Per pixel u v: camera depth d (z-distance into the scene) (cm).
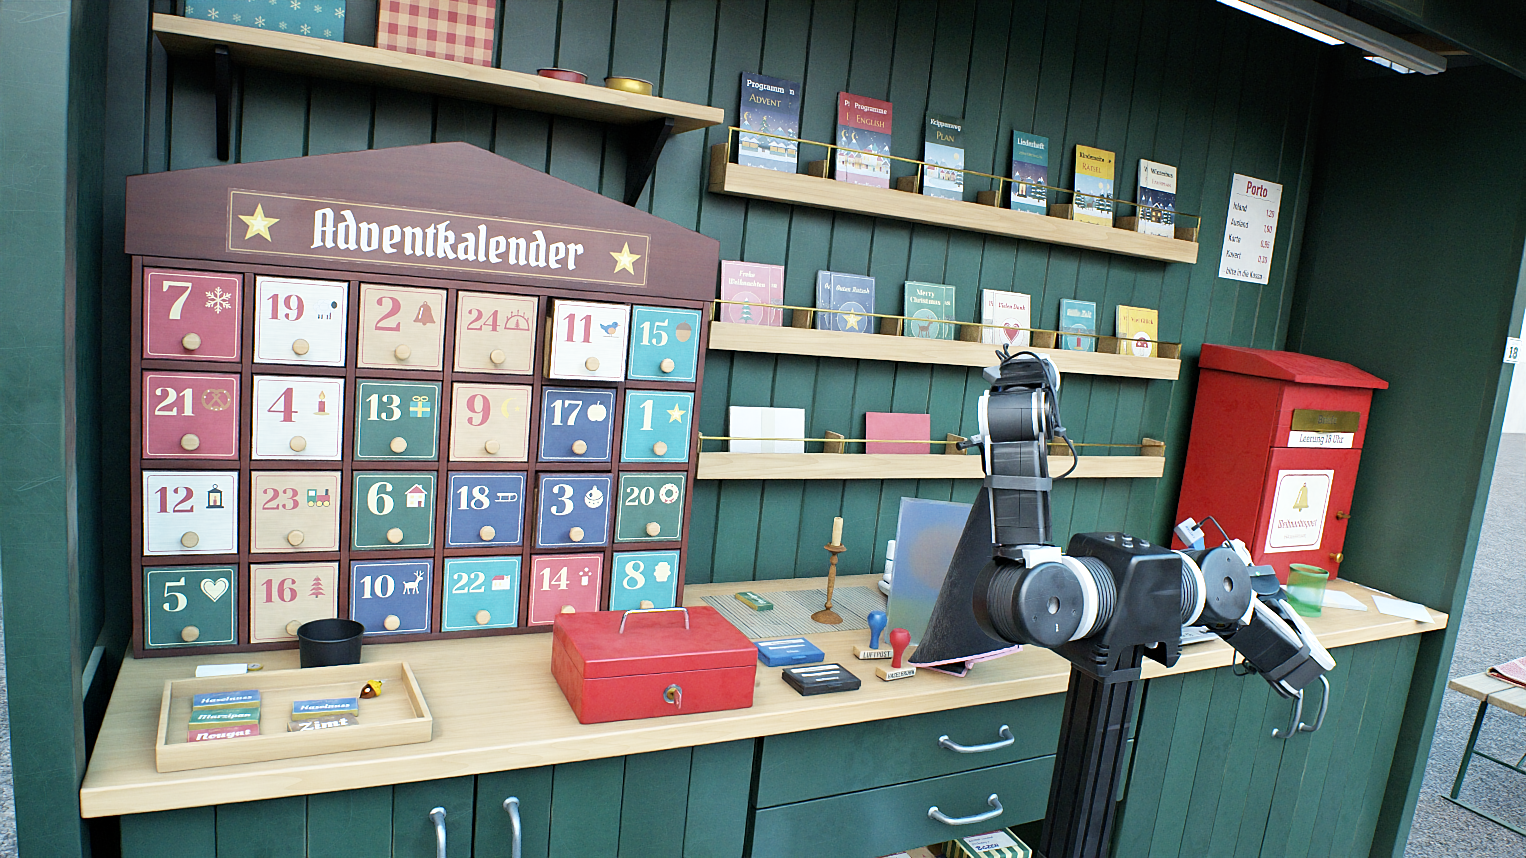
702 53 170.8
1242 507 225.4
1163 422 241.8
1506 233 208.8
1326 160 247.9
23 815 94.7
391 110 149.7
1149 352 231.0
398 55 130.6
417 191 135.5
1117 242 214.0
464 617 149.1
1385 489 233.1
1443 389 221.1
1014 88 202.7
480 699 129.9
